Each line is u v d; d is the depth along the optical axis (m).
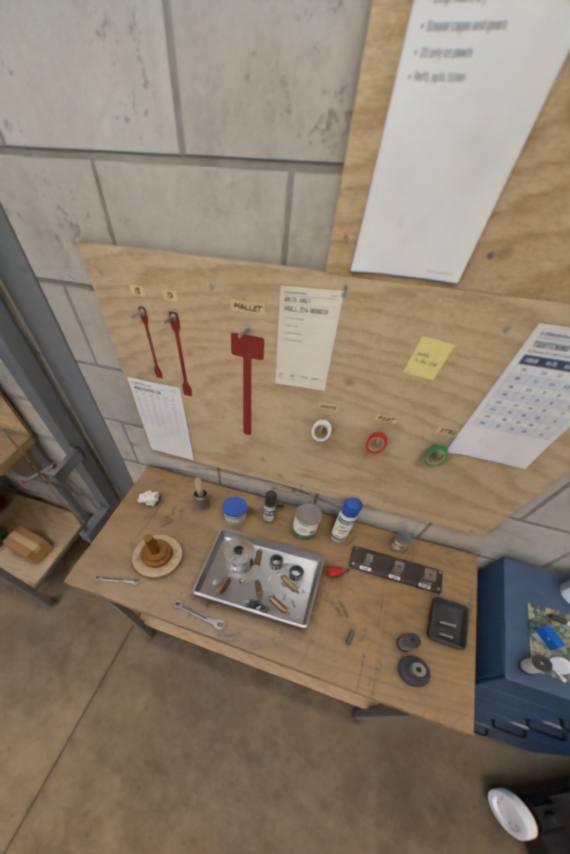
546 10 0.353
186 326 0.803
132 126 0.555
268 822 1.479
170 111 0.525
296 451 1.020
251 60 0.458
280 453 1.052
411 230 0.527
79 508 1.996
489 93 0.404
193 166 0.572
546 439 0.723
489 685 0.988
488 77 0.396
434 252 0.538
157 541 1.131
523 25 0.363
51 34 0.502
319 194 0.544
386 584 1.077
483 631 1.059
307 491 1.188
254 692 1.760
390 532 1.181
